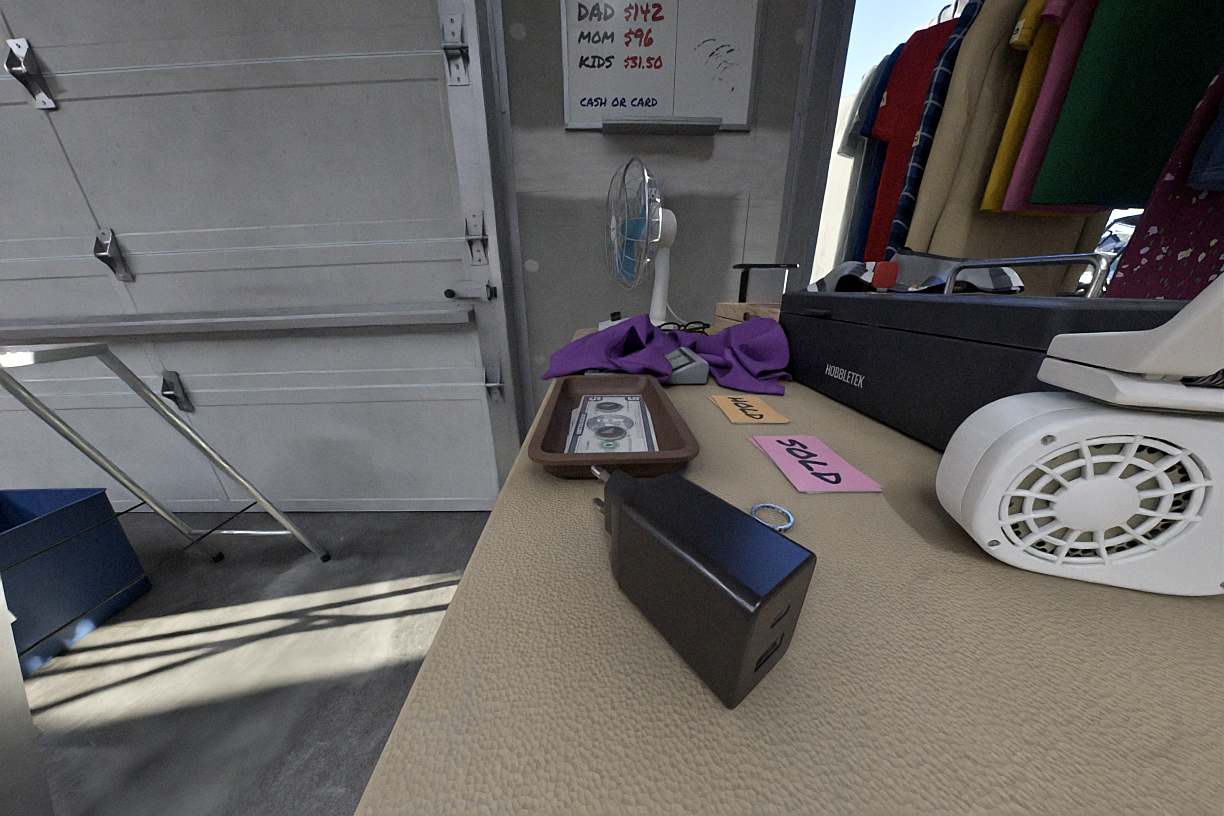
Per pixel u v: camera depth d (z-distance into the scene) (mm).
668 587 99
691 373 393
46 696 694
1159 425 101
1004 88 645
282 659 790
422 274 1026
